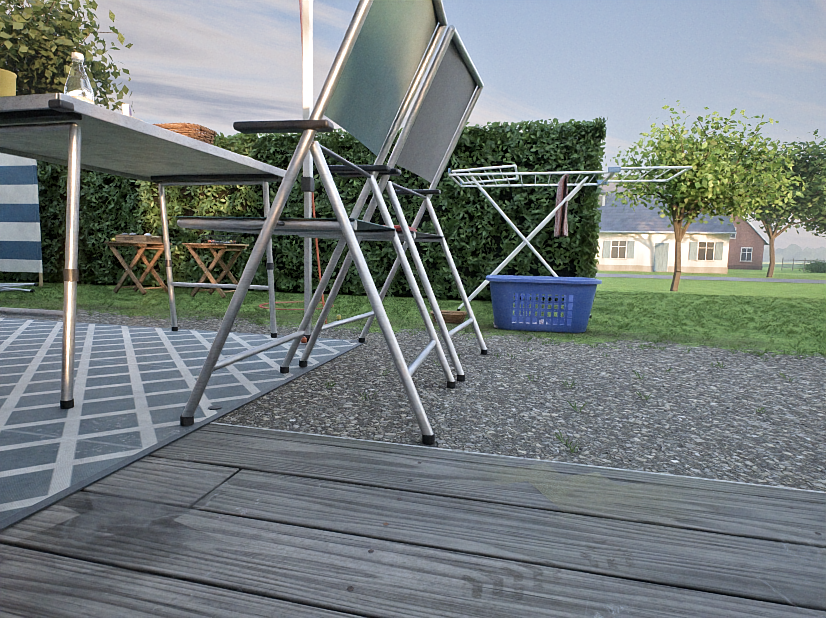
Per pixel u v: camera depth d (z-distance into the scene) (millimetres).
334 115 1046
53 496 762
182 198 4768
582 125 3841
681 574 611
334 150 4290
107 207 4931
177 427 1066
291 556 631
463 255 4123
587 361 1841
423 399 1319
